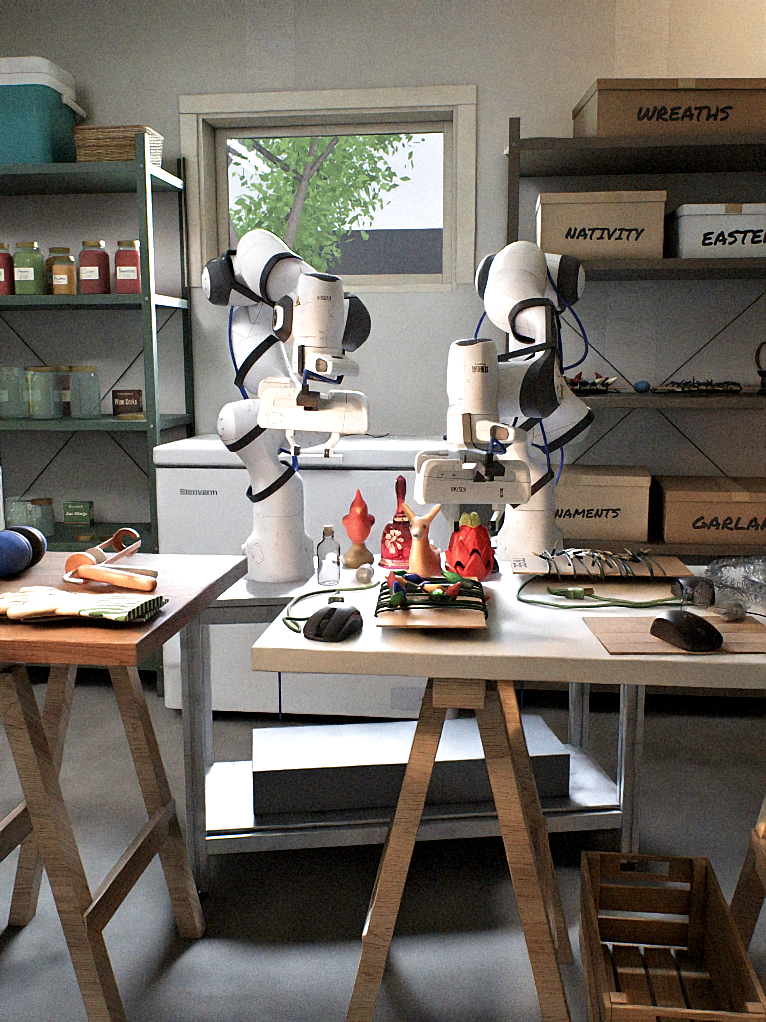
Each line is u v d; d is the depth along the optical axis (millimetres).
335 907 2050
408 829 1445
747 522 2971
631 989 1763
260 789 2128
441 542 2902
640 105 2826
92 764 2772
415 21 3266
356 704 3013
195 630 1982
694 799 2542
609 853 1870
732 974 1617
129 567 1715
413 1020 1701
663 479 3265
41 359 3604
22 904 1978
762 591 1637
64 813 1546
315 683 3019
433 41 3269
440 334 3416
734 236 2909
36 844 1952
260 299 2141
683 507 2993
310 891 2112
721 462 3370
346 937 1945
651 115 2829
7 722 1496
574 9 3202
